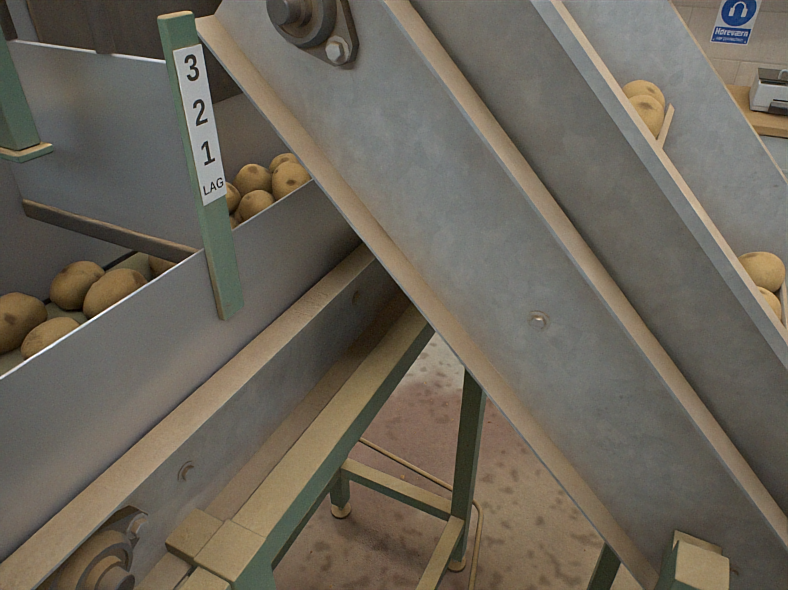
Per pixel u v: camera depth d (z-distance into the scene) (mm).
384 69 428
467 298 501
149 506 469
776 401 429
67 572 388
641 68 680
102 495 402
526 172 410
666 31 659
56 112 473
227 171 825
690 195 369
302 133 484
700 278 406
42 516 385
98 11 397
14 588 347
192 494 517
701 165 702
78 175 503
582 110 385
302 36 423
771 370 416
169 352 455
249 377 503
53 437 377
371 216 500
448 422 2092
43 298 616
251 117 841
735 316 408
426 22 417
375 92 441
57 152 500
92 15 397
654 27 661
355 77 442
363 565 1637
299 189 561
